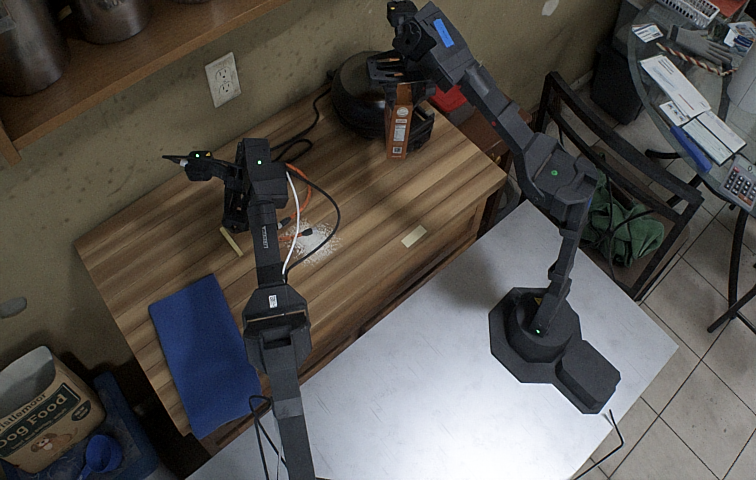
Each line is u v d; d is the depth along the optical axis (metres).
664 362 1.186
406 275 1.373
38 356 1.242
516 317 1.141
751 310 2.188
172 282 1.170
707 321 2.157
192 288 1.152
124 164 1.186
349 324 1.313
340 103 1.322
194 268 1.188
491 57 1.990
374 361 1.169
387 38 1.531
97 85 0.739
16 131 0.695
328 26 1.349
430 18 0.826
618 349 1.199
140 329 1.114
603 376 1.110
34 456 1.287
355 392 1.135
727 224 2.404
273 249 0.904
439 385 1.148
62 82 0.742
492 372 1.166
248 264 1.198
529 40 2.103
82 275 1.299
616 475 1.852
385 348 1.185
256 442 1.077
